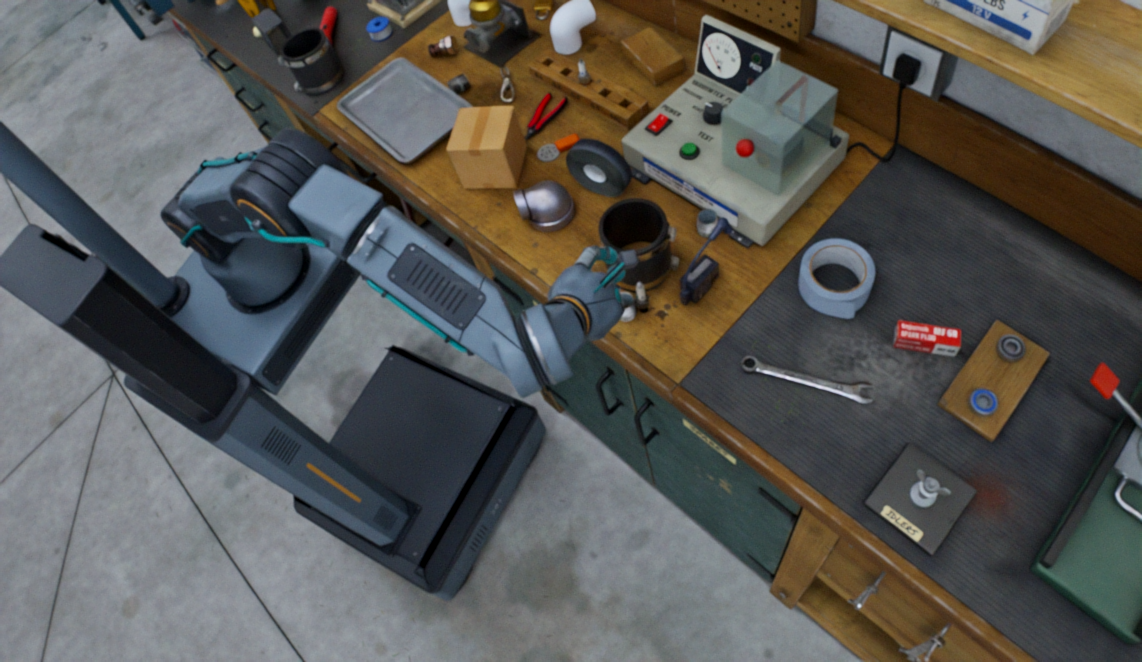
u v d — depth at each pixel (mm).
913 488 912
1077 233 1048
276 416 1181
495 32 1422
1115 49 740
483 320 737
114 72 3423
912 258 1104
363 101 1504
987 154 1082
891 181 1182
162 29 3533
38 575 2087
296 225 729
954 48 789
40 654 1953
